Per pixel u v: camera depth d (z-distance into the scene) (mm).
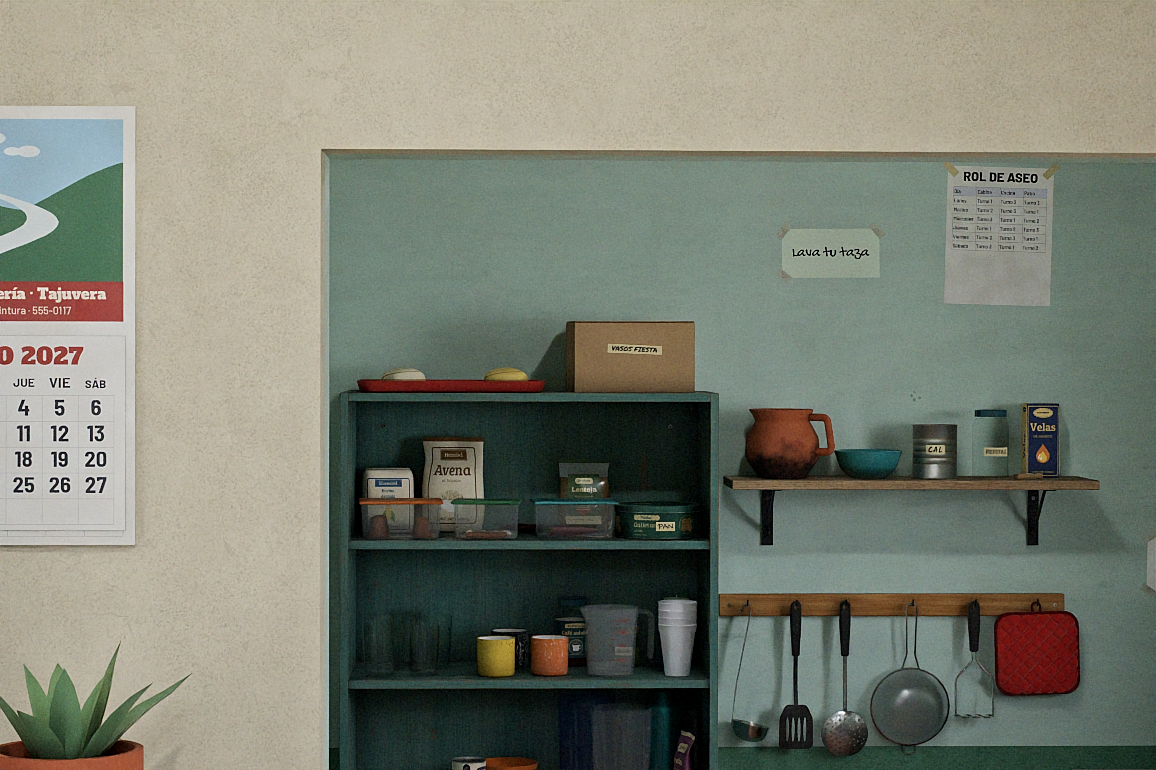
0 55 2703
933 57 2736
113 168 2703
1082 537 5923
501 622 5874
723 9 2728
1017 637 5874
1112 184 5914
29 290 2701
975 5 2736
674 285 5884
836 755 5909
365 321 5862
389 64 2717
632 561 5882
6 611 2712
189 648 2718
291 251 2716
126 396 2705
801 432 5718
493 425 5867
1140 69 2743
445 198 5864
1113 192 5914
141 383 2713
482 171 5866
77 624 2714
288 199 2715
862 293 5899
